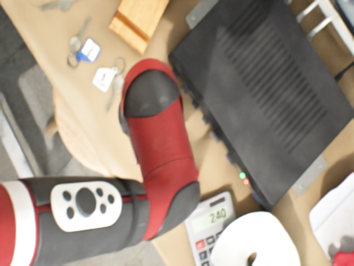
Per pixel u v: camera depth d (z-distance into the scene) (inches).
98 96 58.71
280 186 56.77
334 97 57.26
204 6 59.29
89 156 69.86
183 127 44.65
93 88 58.73
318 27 58.15
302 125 57.07
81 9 59.03
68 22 58.94
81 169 87.39
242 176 57.49
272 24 57.40
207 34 57.19
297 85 57.21
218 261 56.21
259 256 57.96
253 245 57.83
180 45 57.08
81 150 69.86
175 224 42.98
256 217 56.70
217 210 57.81
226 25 57.28
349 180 57.00
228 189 58.67
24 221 35.74
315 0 59.70
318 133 57.08
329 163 59.05
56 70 58.71
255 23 57.36
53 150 87.39
